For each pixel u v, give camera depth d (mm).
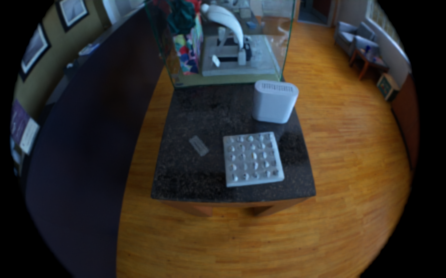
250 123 665
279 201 528
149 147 1732
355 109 1722
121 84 1482
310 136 1598
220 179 549
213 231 1210
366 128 1542
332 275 767
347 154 1415
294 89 531
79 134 946
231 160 553
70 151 845
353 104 1771
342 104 1790
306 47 2609
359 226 970
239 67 807
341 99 1838
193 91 807
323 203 1202
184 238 1191
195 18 803
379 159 1286
